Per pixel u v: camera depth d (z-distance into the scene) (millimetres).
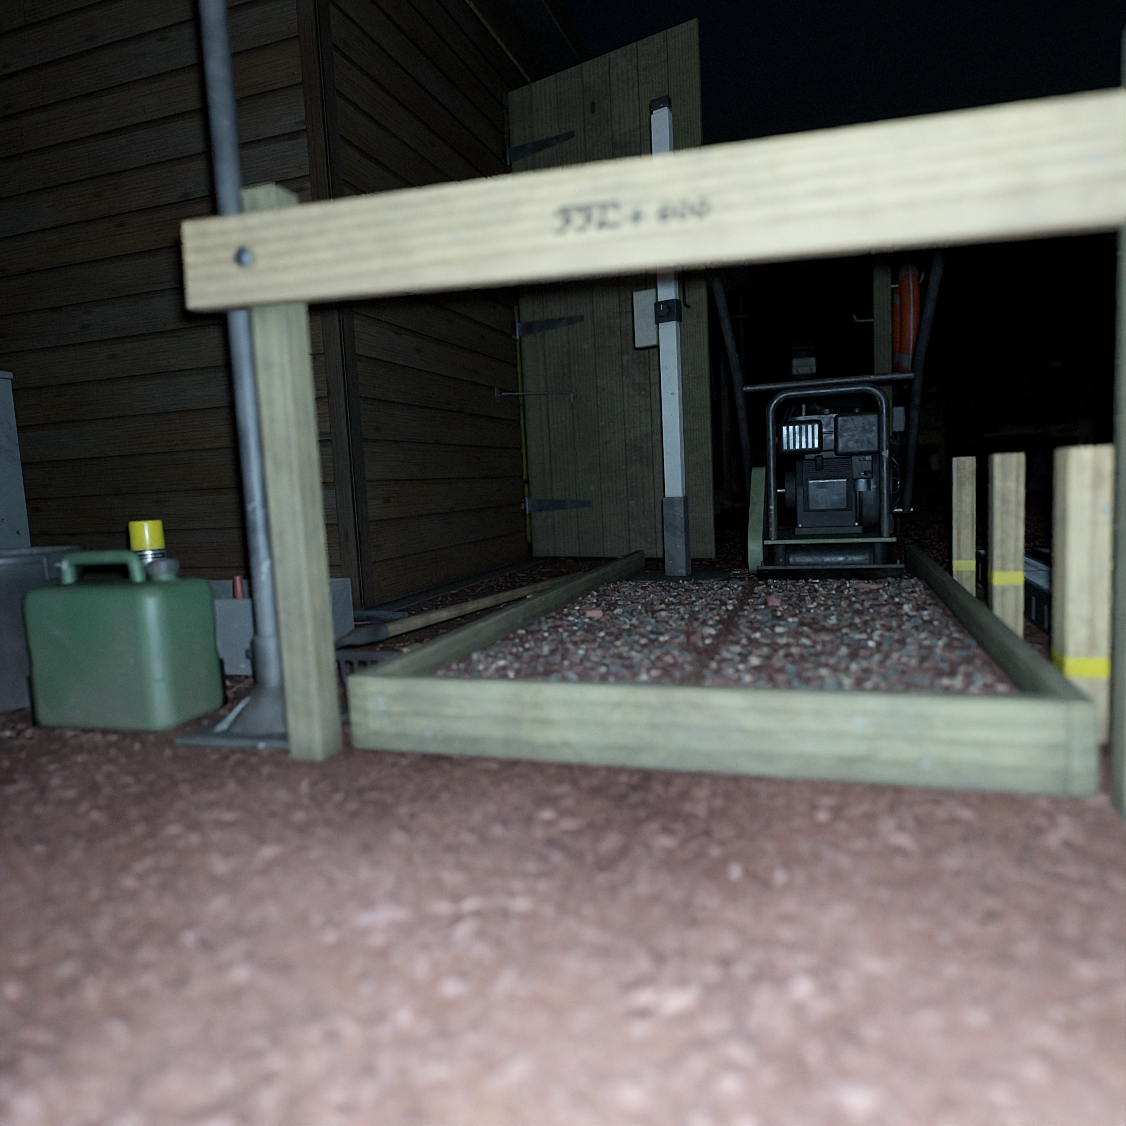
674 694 907
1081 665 926
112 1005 546
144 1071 478
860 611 1547
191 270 947
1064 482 921
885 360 3829
